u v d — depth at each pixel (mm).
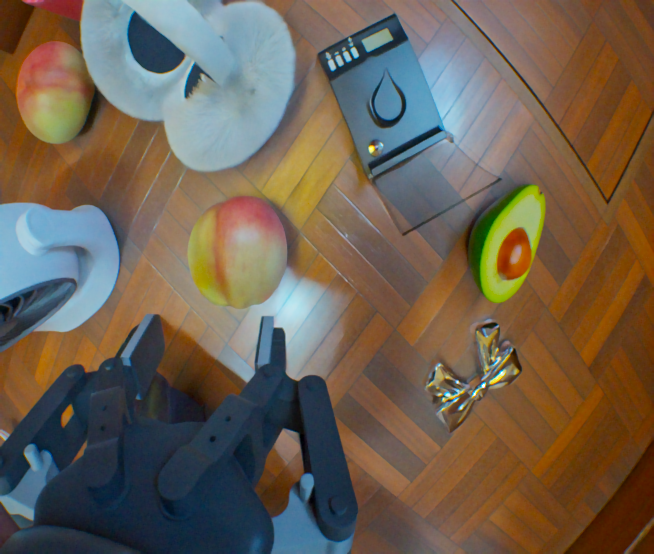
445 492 332
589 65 259
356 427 326
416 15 268
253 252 233
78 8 225
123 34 211
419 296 304
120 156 302
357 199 295
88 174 307
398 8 268
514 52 265
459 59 271
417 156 287
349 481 96
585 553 312
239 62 200
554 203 283
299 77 283
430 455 326
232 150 225
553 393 309
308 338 316
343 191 295
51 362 343
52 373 345
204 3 237
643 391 302
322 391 129
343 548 88
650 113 259
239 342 321
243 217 233
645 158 266
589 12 251
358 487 337
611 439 313
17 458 86
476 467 326
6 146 309
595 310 294
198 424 114
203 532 81
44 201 315
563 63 262
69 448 114
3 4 244
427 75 276
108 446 90
